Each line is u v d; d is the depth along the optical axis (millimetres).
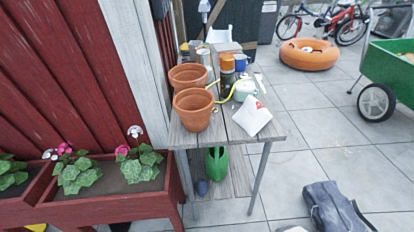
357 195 1363
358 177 1467
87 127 877
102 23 601
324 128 1876
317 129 1869
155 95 769
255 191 1048
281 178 1483
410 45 1981
